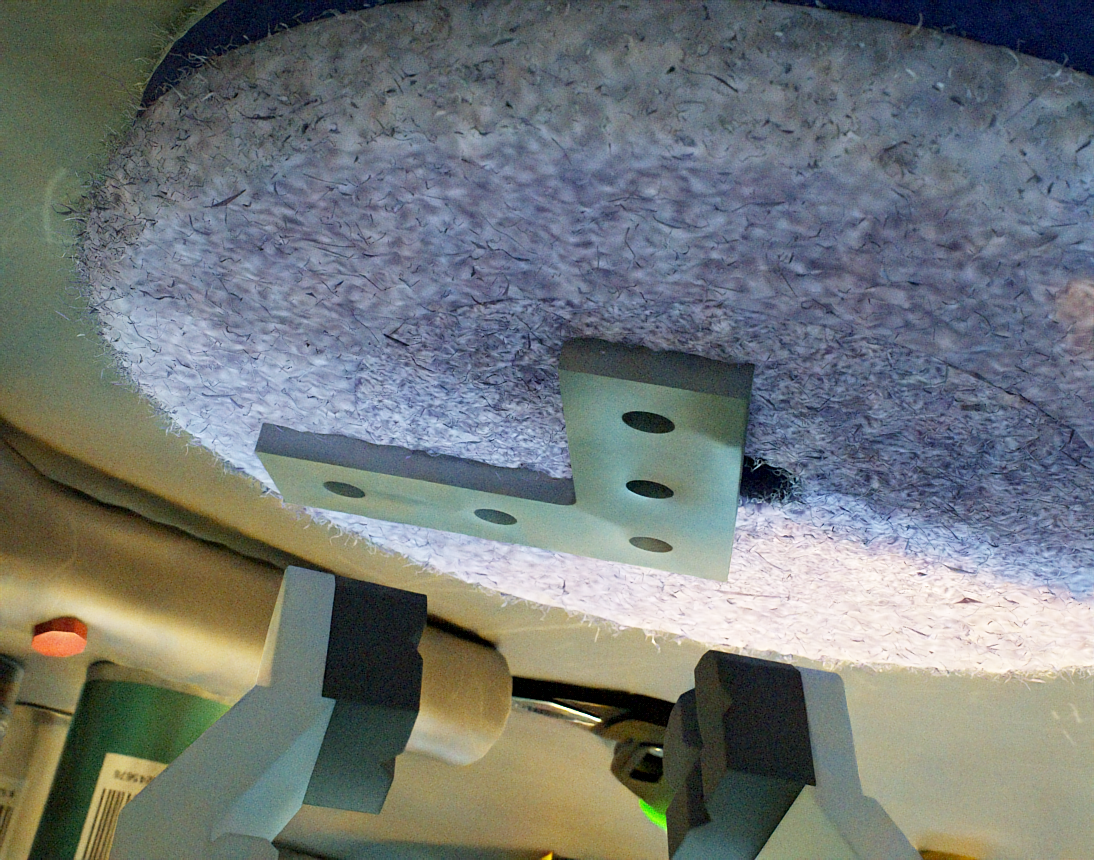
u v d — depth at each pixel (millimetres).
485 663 371
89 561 305
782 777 166
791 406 171
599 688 401
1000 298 142
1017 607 216
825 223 137
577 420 176
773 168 131
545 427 192
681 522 200
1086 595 205
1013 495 181
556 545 218
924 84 126
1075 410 159
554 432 192
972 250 136
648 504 196
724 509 192
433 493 209
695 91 127
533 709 413
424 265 159
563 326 165
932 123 126
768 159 129
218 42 156
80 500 310
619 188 138
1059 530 187
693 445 176
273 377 194
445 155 139
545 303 160
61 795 487
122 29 172
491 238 151
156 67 174
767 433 179
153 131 157
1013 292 141
